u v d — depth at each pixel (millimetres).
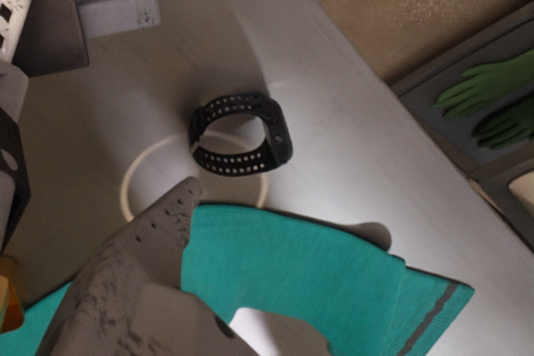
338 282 304
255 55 239
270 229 286
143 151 258
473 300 324
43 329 301
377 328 301
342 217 290
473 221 297
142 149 257
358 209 288
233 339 89
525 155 925
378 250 291
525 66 1172
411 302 319
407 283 312
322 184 278
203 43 233
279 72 244
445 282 314
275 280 303
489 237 303
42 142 249
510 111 1226
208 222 279
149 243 113
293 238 290
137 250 107
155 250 112
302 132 262
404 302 319
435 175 281
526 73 1180
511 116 1234
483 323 333
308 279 305
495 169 936
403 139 269
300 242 292
